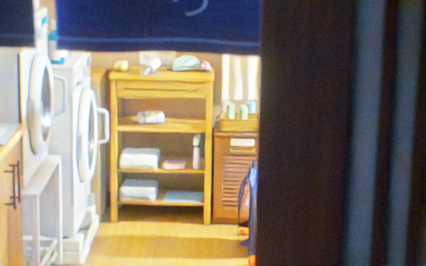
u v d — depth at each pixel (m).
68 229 5.346
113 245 5.668
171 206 6.341
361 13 1.386
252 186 5.429
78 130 5.306
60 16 1.600
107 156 6.273
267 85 1.391
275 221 1.435
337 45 1.379
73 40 1.601
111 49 1.592
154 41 1.611
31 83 4.616
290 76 1.388
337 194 1.427
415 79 1.408
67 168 5.271
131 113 6.213
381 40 1.395
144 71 5.825
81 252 5.368
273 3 1.366
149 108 6.207
